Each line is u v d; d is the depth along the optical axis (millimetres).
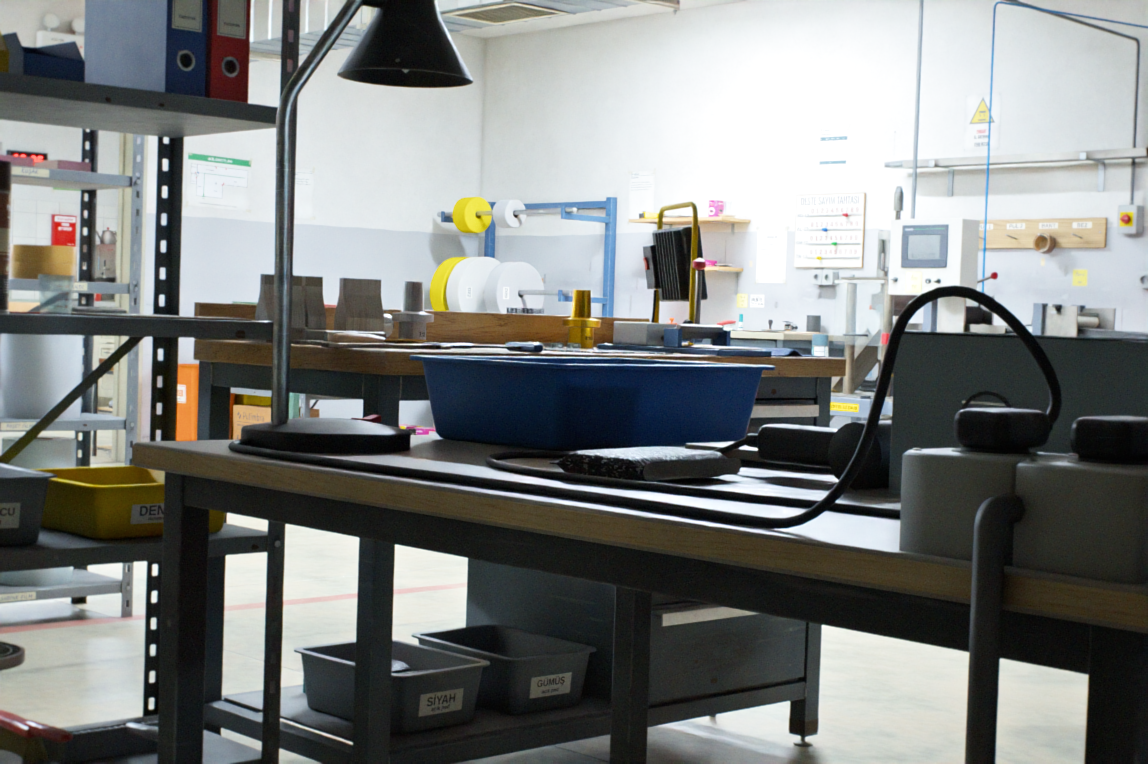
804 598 1044
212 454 1475
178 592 1553
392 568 2988
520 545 1227
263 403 10112
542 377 1619
